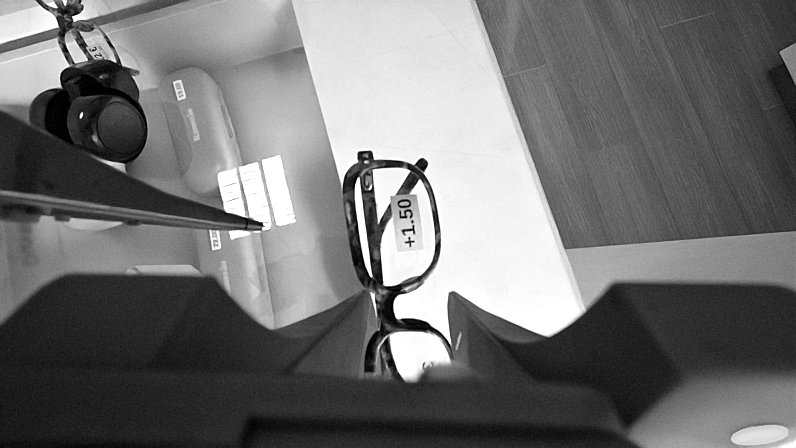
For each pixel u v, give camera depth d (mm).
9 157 53
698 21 1267
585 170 1201
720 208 1168
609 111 1229
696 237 1157
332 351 87
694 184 1182
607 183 1192
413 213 137
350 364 111
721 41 1253
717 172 1186
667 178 1188
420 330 134
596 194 1188
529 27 1284
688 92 1229
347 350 105
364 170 140
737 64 1238
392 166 143
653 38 1263
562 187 1195
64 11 266
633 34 1267
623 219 1173
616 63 1253
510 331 82
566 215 1181
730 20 1263
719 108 1218
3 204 62
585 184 1194
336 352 91
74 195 61
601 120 1225
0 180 52
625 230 1168
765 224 1156
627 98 1233
